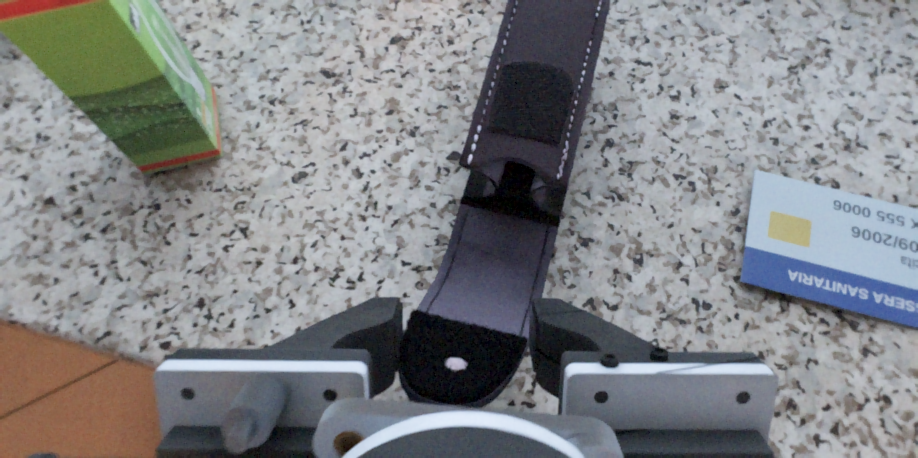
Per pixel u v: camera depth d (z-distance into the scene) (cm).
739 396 13.0
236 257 27.5
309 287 26.8
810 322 25.4
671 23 31.7
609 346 16.5
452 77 30.9
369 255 27.3
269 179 29.0
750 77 30.2
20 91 31.7
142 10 23.5
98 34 21.8
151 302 26.8
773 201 27.1
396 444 10.0
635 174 28.4
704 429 13.3
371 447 10.3
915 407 23.9
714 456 12.5
